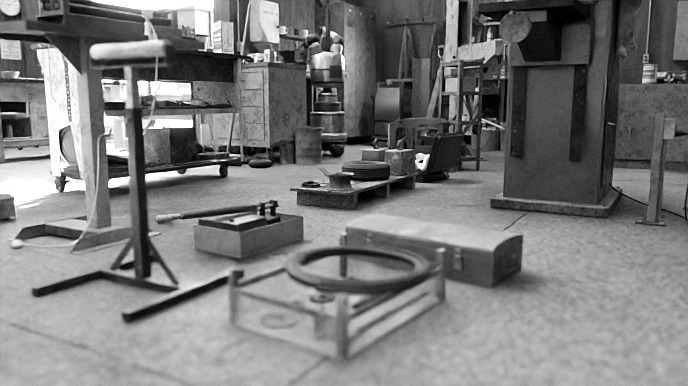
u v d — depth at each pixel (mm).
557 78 3127
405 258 1799
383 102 7583
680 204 3462
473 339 1500
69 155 3789
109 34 2258
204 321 1622
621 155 5336
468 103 5861
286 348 1445
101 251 2375
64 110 3690
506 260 1979
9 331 1551
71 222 2684
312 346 1434
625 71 7010
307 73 6949
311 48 6281
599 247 2444
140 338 1506
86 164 2528
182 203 3487
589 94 3057
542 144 3213
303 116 6094
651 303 1768
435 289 1752
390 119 7485
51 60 3688
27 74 8302
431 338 1506
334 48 6421
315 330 1501
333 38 6470
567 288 1909
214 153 4809
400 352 1422
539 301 1785
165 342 1481
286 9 7185
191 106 4215
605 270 2112
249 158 5609
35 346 1456
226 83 4700
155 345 1462
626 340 1494
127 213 3176
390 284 1539
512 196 3338
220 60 4505
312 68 6328
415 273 1623
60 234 2611
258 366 1347
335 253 1894
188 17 7822
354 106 7937
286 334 1522
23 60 8273
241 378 1289
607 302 1776
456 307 1733
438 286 1790
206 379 1284
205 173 4929
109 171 3772
